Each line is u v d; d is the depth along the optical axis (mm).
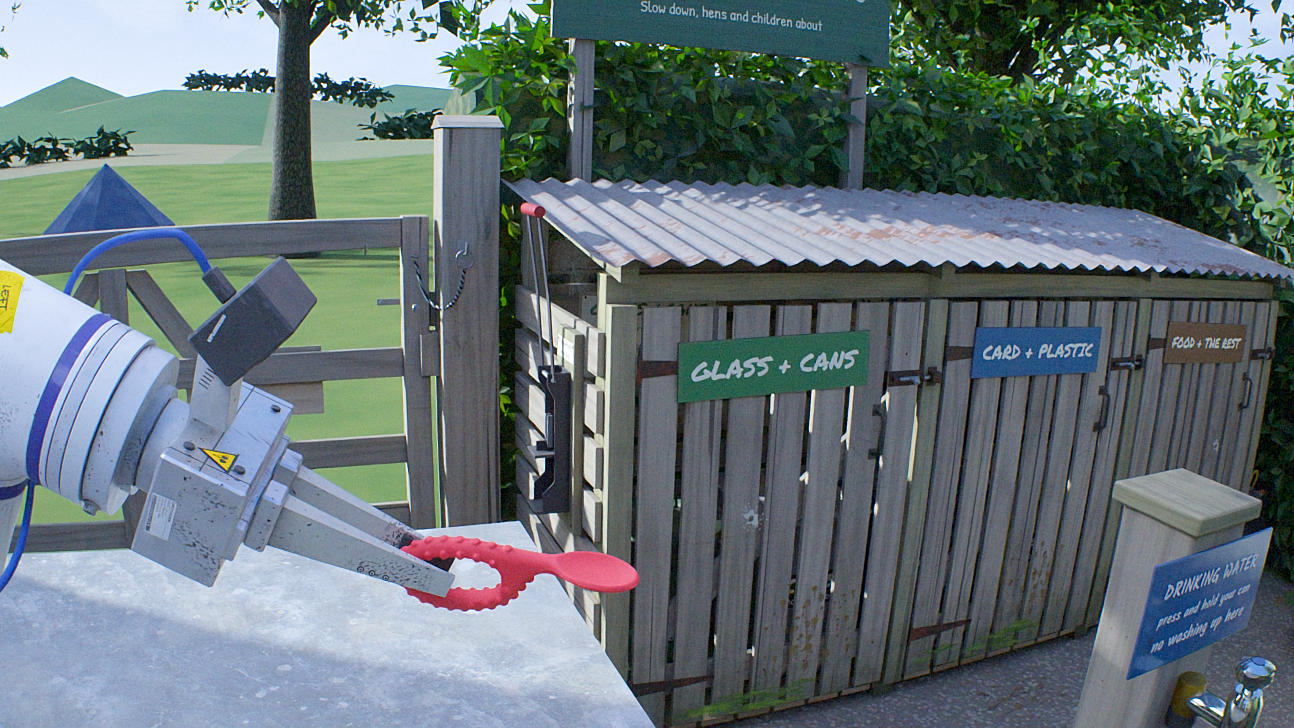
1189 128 3553
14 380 395
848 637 2374
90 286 2304
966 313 2262
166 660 986
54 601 1082
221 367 424
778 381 2101
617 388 1977
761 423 2122
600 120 2771
